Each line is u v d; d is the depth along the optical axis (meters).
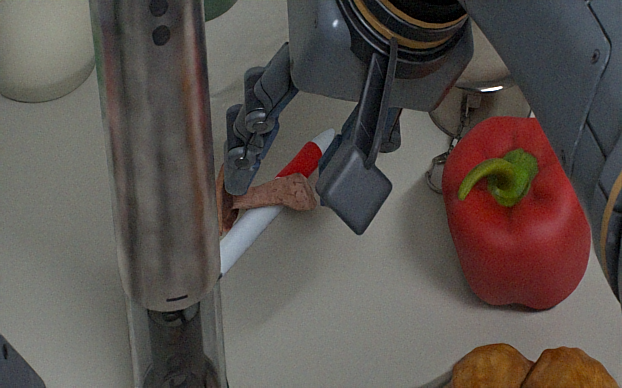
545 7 0.561
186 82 0.703
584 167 0.533
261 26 1.037
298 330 0.867
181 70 0.698
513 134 0.858
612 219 0.500
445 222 0.918
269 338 0.864
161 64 0.691
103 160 0.958
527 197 0.836
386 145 0.826
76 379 0.849
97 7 0.684
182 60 0.696
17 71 0.974
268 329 0.868
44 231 0.921
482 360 0.785
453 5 0.704
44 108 0.990
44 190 0.943
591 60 0.531
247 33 1.032
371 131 0.708
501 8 0.590
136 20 0.678
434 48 0.725
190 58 0.699
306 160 0.935
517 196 0.840
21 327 0.873
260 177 0.945
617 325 0.864
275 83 0.787
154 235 0.741
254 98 0.801
